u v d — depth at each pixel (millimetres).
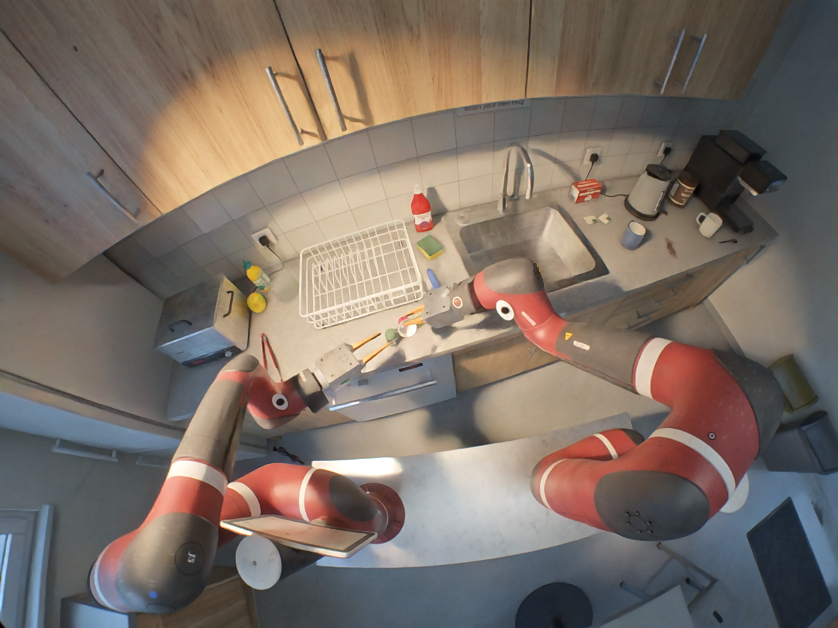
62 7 162
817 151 690
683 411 223
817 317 885
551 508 407
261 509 492
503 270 541
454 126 890
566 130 971
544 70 499
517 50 455
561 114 906
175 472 276
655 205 1011
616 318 1282
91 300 717
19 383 412
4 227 339
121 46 248
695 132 1029
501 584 1135
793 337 1046
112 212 469
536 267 534
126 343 849
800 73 615
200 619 753
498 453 868
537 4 375
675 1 349
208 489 284
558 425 1538
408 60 445
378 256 1118
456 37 420
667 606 510
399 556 733
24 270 471
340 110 467
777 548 831
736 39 404
